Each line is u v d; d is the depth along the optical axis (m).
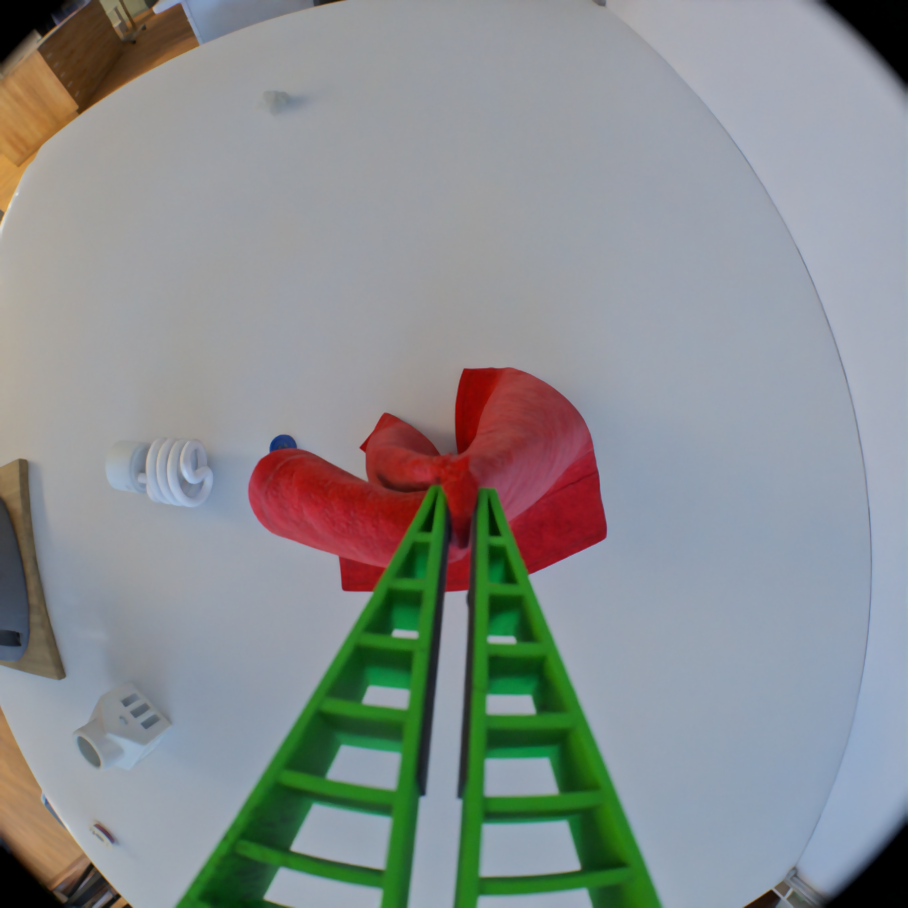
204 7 0.620
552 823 0.304
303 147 0.383
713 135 0.405
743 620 0.331
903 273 0.214
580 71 0.412
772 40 0.196
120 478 0.292
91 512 0.333
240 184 0.377
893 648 0.264
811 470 0.349
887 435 0.303
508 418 0.166
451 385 0.352
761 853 0.279
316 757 0.054
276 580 0.331
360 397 0.350
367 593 0.332
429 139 0.385
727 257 0.376
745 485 0.346
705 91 0.396
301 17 0.435
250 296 0.360
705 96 0.404
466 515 0.094
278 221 0.370
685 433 0.351
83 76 1.068
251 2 0.695
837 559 0.338
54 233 0.376
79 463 0.339
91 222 0.375
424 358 0.354
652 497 0.344
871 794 0.183
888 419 0.298
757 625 0.330
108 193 0.381
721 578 0.336
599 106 0.401
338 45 0.415
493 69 0.406
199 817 0.293
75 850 0.750
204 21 0.692
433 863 0.296
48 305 0.361
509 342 0.357
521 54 0.414
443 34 0.420
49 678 0.291
